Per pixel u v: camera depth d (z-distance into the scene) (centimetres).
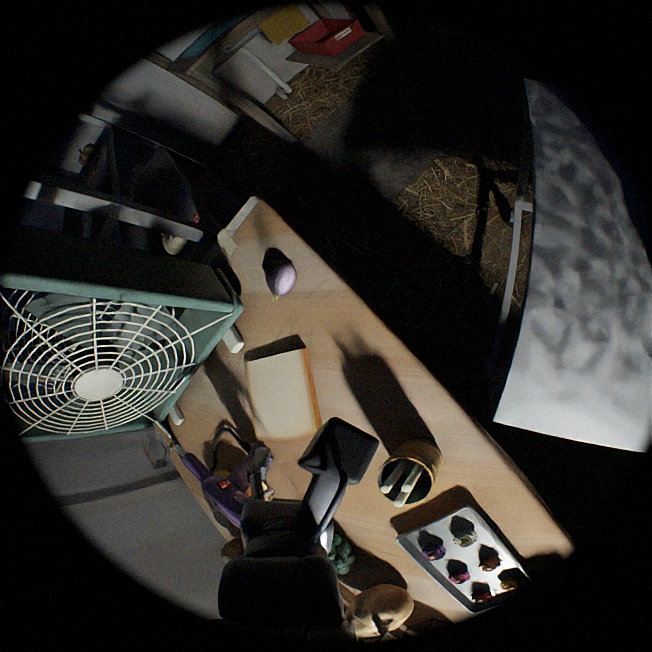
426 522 33.1
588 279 26.3
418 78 110.8
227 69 119.4
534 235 29.8
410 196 112.8
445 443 33.5
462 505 31.3
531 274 30.0
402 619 25.3
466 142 101.6
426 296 108.4
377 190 118.9
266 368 44.8
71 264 22.5
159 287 32.8
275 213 48.4
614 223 24.0
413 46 112.1
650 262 21.2
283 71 141.7
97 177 55.5
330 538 13.9
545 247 29.2
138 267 32.1
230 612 6.5
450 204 104.9
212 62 75.2
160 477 57.6
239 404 48.8
